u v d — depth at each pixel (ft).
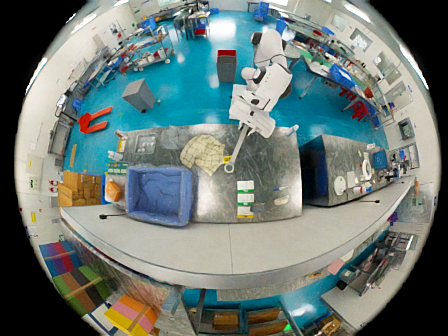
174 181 2.511
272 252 1.149
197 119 5.701
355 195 2.578
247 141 2.752
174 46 7.312
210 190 2.538
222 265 0.954
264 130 1.538
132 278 0.606
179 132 2.773
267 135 1.556
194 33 6.748
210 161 2.580
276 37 1.122
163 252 1.056
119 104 6.007
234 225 2.318
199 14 5.080
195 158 2.559
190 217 2.329
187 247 1.290
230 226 2.256
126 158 2.630
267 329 1.749
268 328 1.796
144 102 5.032
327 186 2.703
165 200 2.426
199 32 6.705
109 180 2.157
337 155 2.819
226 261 1.032
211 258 1.083
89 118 5.456
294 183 2.588
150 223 1.946
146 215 2.009
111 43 6.333
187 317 0.523
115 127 5.644
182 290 0.691
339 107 6.286
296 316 3.058
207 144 2.625
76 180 2.790
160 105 5.882
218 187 2.553
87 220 1.012
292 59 3.683
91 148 5.359
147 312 0.403
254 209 2.203
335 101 6.378
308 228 1.669
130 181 2.049
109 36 5.003
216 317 2.878
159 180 2.506
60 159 4.640
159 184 2.489
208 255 1.146
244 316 3.148
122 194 2.112
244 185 2.566
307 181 3.743
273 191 2.551
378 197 1.839
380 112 3.775
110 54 7.629
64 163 4.999
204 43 7.280
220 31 7.946
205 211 2.451
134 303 0.446
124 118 5.757
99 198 4.180
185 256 1.066
